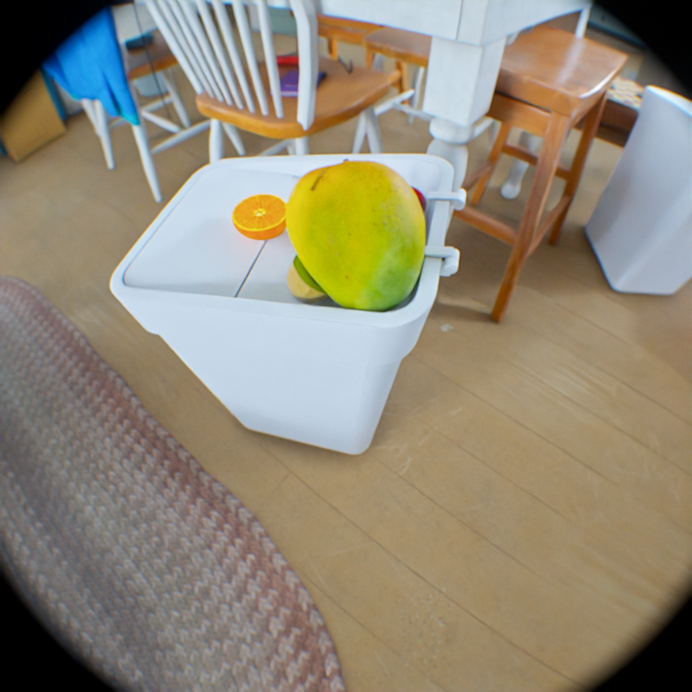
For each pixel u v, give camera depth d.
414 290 0.417
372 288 0.325
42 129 1.602
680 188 0.770
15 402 0.876
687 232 0.834
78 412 0.867
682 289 1.102
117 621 0.625
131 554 0.698
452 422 0.866
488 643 0.624
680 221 0.809
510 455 0.822
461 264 1.145
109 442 0.826
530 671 0.591
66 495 0.755
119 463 0.803
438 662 0.610
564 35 0.763
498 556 0.709
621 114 1.055
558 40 0.751
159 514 0.744
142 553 0.700
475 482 0.791
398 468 0.808
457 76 0.526
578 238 1.220
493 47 0.492
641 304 1.064
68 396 0.889
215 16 2.864
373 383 0.462
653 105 0.806
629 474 0.790
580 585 0.671
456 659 0.611
